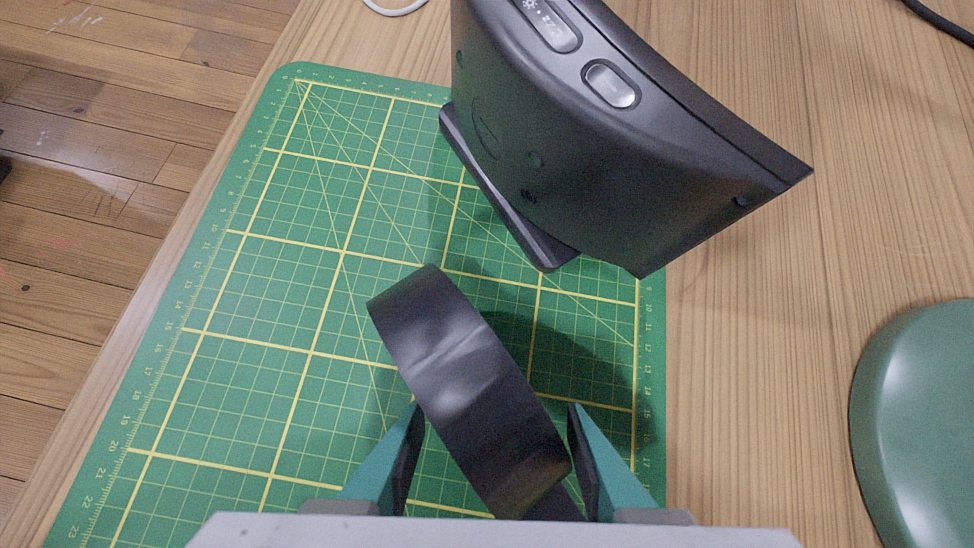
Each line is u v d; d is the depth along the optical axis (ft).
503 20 0.387
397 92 0.749
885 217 0.735
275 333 0.575
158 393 0.536
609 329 0.611
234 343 0.566
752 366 0.616
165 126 3.472
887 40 0.915
